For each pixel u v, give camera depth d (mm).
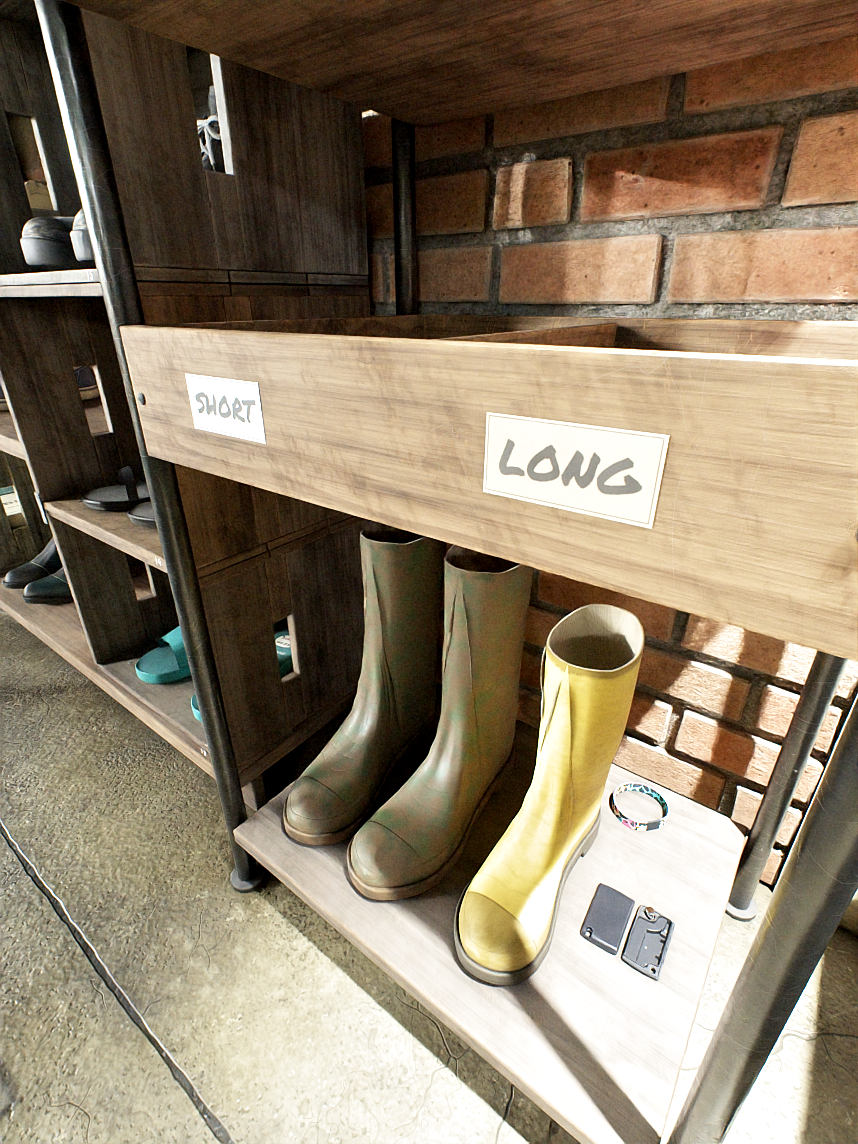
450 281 723
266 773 942
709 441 213
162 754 983
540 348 241
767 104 490
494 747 700
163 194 528
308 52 442
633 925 585
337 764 722
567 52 444
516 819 614
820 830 246
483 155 651
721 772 746
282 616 799
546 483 261
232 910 732
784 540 210
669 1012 520
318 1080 572
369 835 635
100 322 888
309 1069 581
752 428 203
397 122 627
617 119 550
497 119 617
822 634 213
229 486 671
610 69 477
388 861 608
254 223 608
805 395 190
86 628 1000
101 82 467
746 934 702
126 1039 605
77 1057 590
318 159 649
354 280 740
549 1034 505
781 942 276
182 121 524
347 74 486
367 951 579
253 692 793
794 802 699
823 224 495
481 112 587
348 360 309
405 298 705
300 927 712
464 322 682
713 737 722
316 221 669
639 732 803
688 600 240
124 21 391
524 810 607
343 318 608
